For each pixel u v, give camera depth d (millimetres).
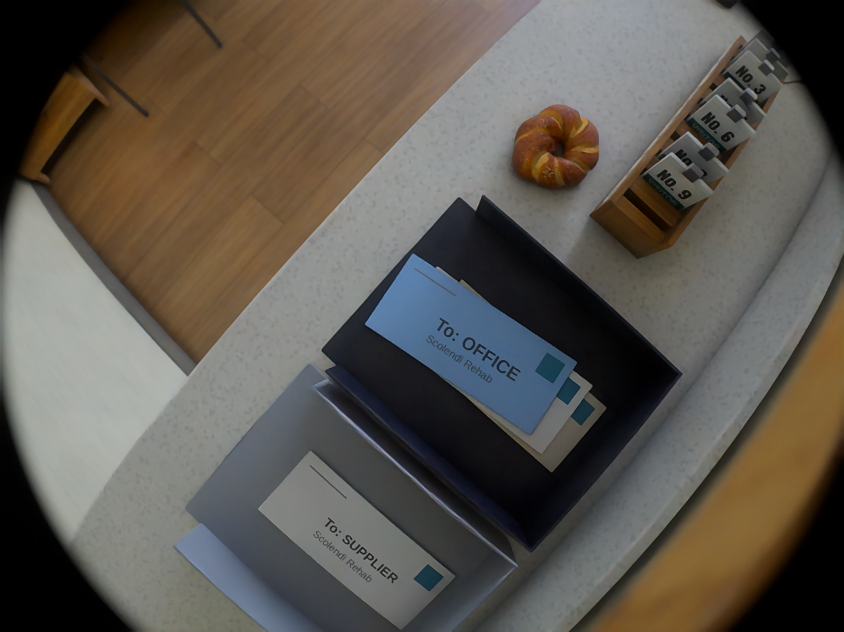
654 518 361
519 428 451
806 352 379
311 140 1408
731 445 392
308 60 1427
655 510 367
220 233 1389
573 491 410
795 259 439
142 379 1050
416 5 1441
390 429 400
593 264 474
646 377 456
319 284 473
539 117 452
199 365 468
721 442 363
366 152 1405
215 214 1393
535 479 456
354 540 448
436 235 472
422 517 453
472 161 482
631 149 483
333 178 1400
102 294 1220
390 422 414
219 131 1412
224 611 449
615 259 475
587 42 492
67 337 913
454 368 451
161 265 1383
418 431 459
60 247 1204
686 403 449
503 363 452
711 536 61
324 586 448
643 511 380
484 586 406
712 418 392
